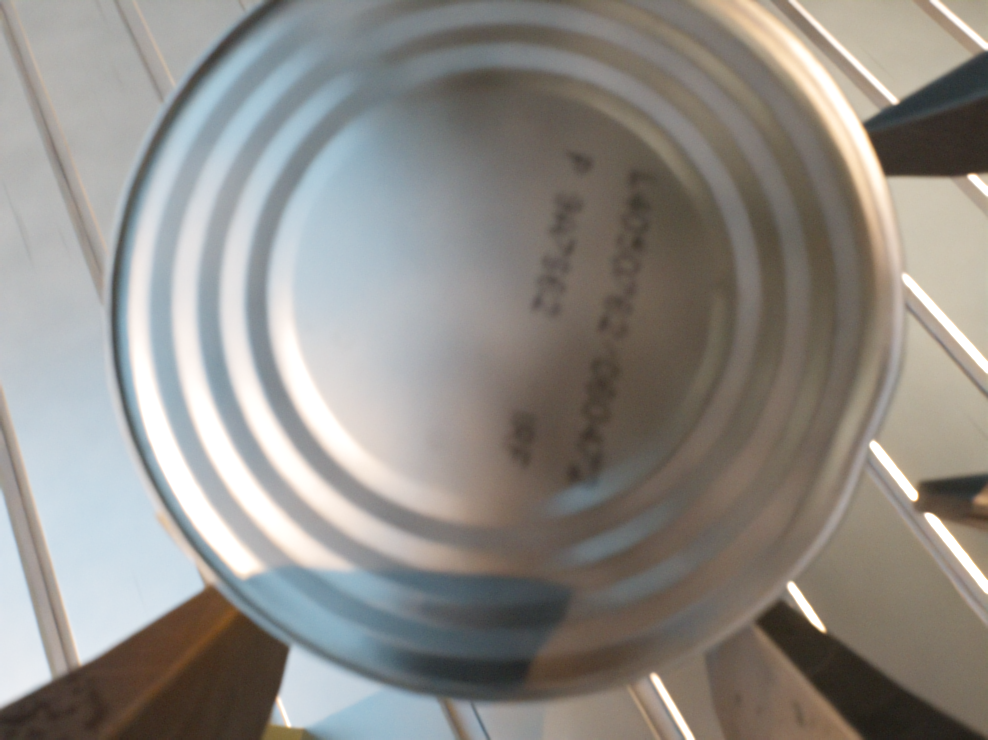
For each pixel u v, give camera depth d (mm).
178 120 83
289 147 81
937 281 354
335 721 291
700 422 77
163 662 86
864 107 398
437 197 80
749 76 82
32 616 313
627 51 82
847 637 294
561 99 81
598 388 78
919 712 82
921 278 355
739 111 81
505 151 81
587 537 76
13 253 388
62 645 319
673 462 77
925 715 81
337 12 83
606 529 76
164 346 79
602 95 82
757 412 77
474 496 76
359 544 77
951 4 424
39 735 74
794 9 433
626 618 75
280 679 113
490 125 81
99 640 308
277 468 78
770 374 78
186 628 93
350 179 81
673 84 82
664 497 76
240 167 81
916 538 307
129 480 335
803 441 77
